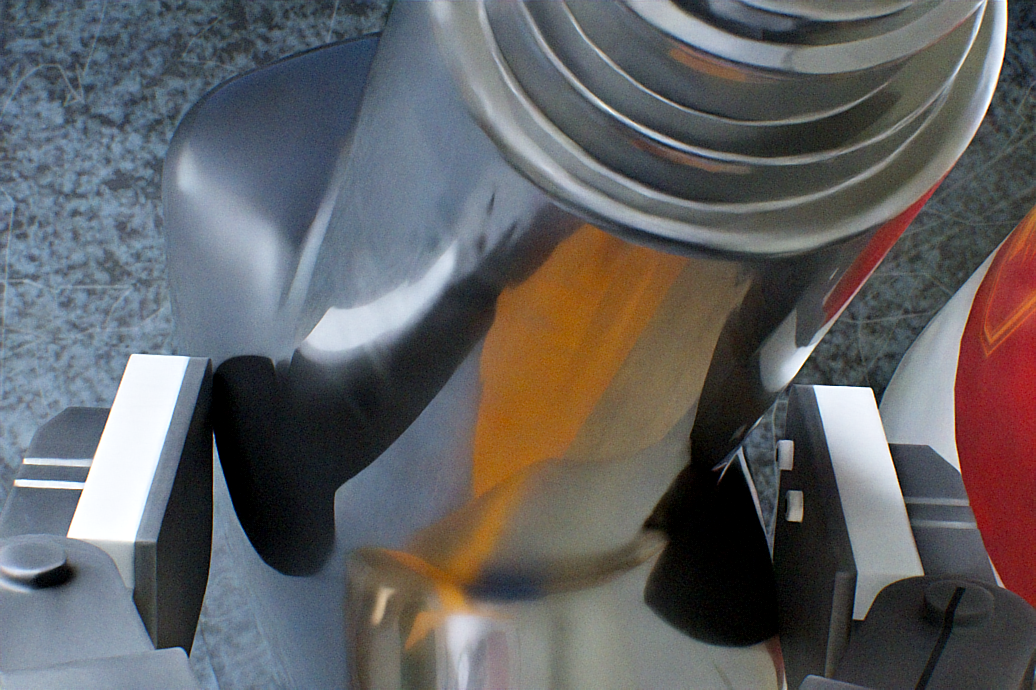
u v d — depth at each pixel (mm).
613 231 136
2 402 325
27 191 333
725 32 123
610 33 130
